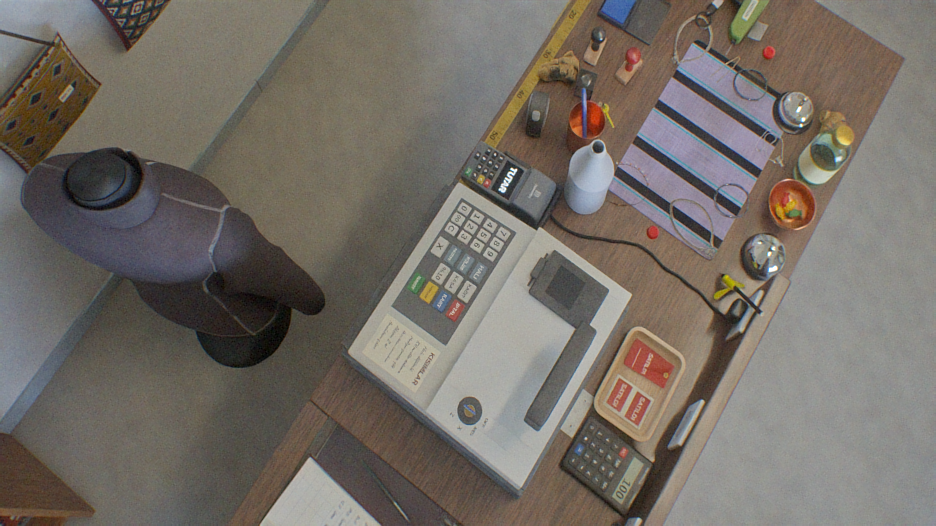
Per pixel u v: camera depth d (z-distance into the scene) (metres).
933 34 2.733
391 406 1.528
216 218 1.619
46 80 1.721
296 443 1.510
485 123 2.650
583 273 1.386
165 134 2.333
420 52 2.714
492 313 1.381
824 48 1.715
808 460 2.384
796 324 2.485
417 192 2.591
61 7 1.749
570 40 1.719
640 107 1.680
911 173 2.608
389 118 2.655
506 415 1.338
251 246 1.704
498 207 1.474
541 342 1.368
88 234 1.594
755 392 2.434
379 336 1.426
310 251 2.542
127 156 1.624
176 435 2.401
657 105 1.678
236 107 2.587
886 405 2.424
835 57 1.709
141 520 2.341
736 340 1.483
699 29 1.726
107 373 2.446
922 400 2.428
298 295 2.012
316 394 1.533
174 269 1.622
